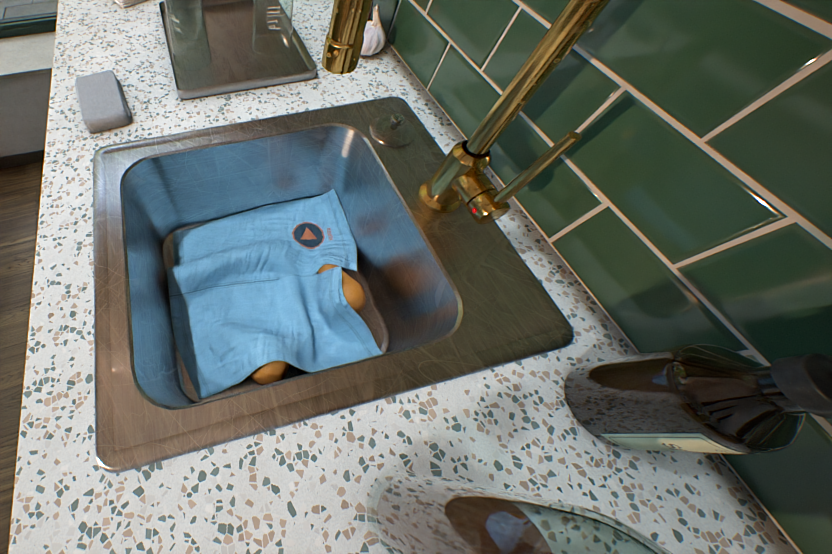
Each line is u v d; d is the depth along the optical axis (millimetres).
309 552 260
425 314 421
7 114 1486
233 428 300
